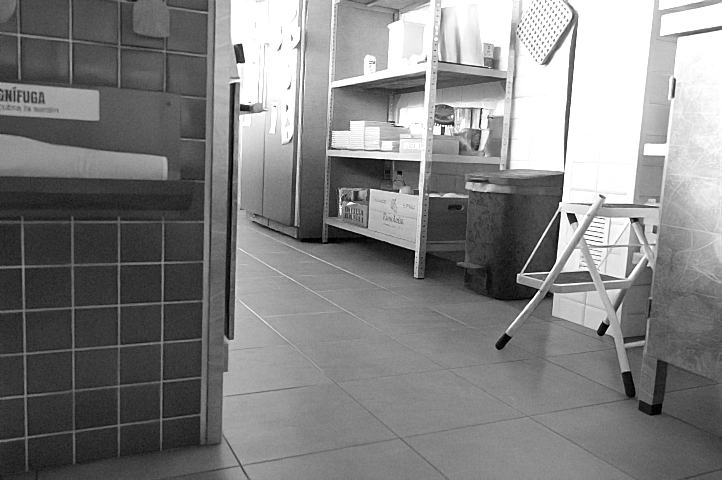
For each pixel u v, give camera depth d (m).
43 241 1.064
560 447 1.309
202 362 1.214
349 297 2.588
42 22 1.020
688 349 1.383
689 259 1.379
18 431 1.087
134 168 0.993
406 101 4.106
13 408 1.079
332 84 3.936
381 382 1.633
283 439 1.283
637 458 1.277
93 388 1.133
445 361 1.829
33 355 1.082
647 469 1.232
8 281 1.050
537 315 2.440
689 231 1.378
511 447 1.298
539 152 2.991
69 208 0.991
